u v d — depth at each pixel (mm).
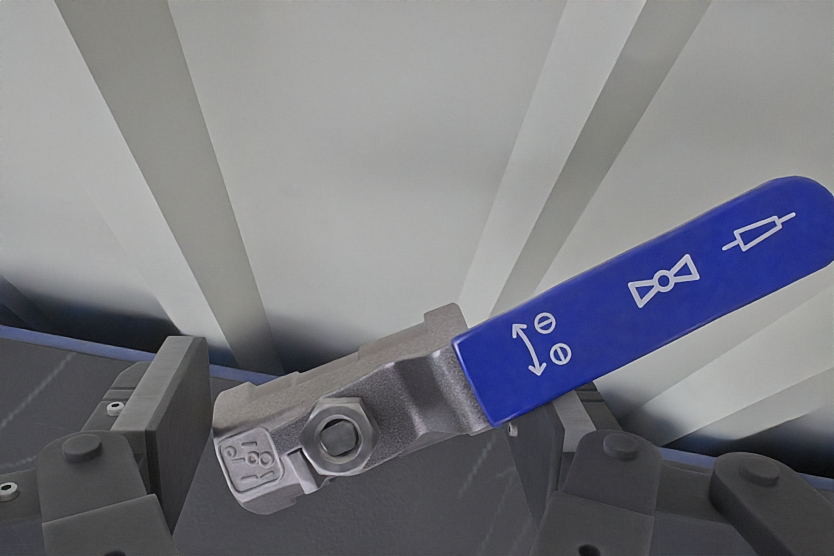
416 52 150
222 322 290
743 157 164
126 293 323
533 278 237
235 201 224
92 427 116
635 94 148
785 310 230
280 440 141
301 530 272
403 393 140
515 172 183
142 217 208
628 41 132
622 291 119
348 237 234
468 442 290
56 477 95
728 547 101
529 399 119
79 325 384
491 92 158
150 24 150
